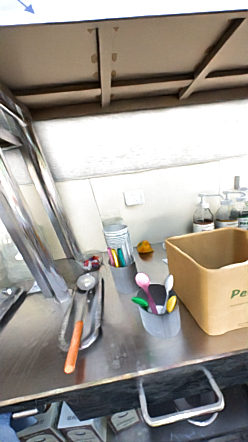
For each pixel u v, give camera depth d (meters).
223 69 0.440
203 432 0.417
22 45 0.293
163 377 0.248
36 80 0.385
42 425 0.378
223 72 0.448
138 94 0.504
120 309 0.368
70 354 0.253
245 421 0.425
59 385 0.237
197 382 0.274
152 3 0.239
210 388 0.288
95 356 0.271
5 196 0.316
